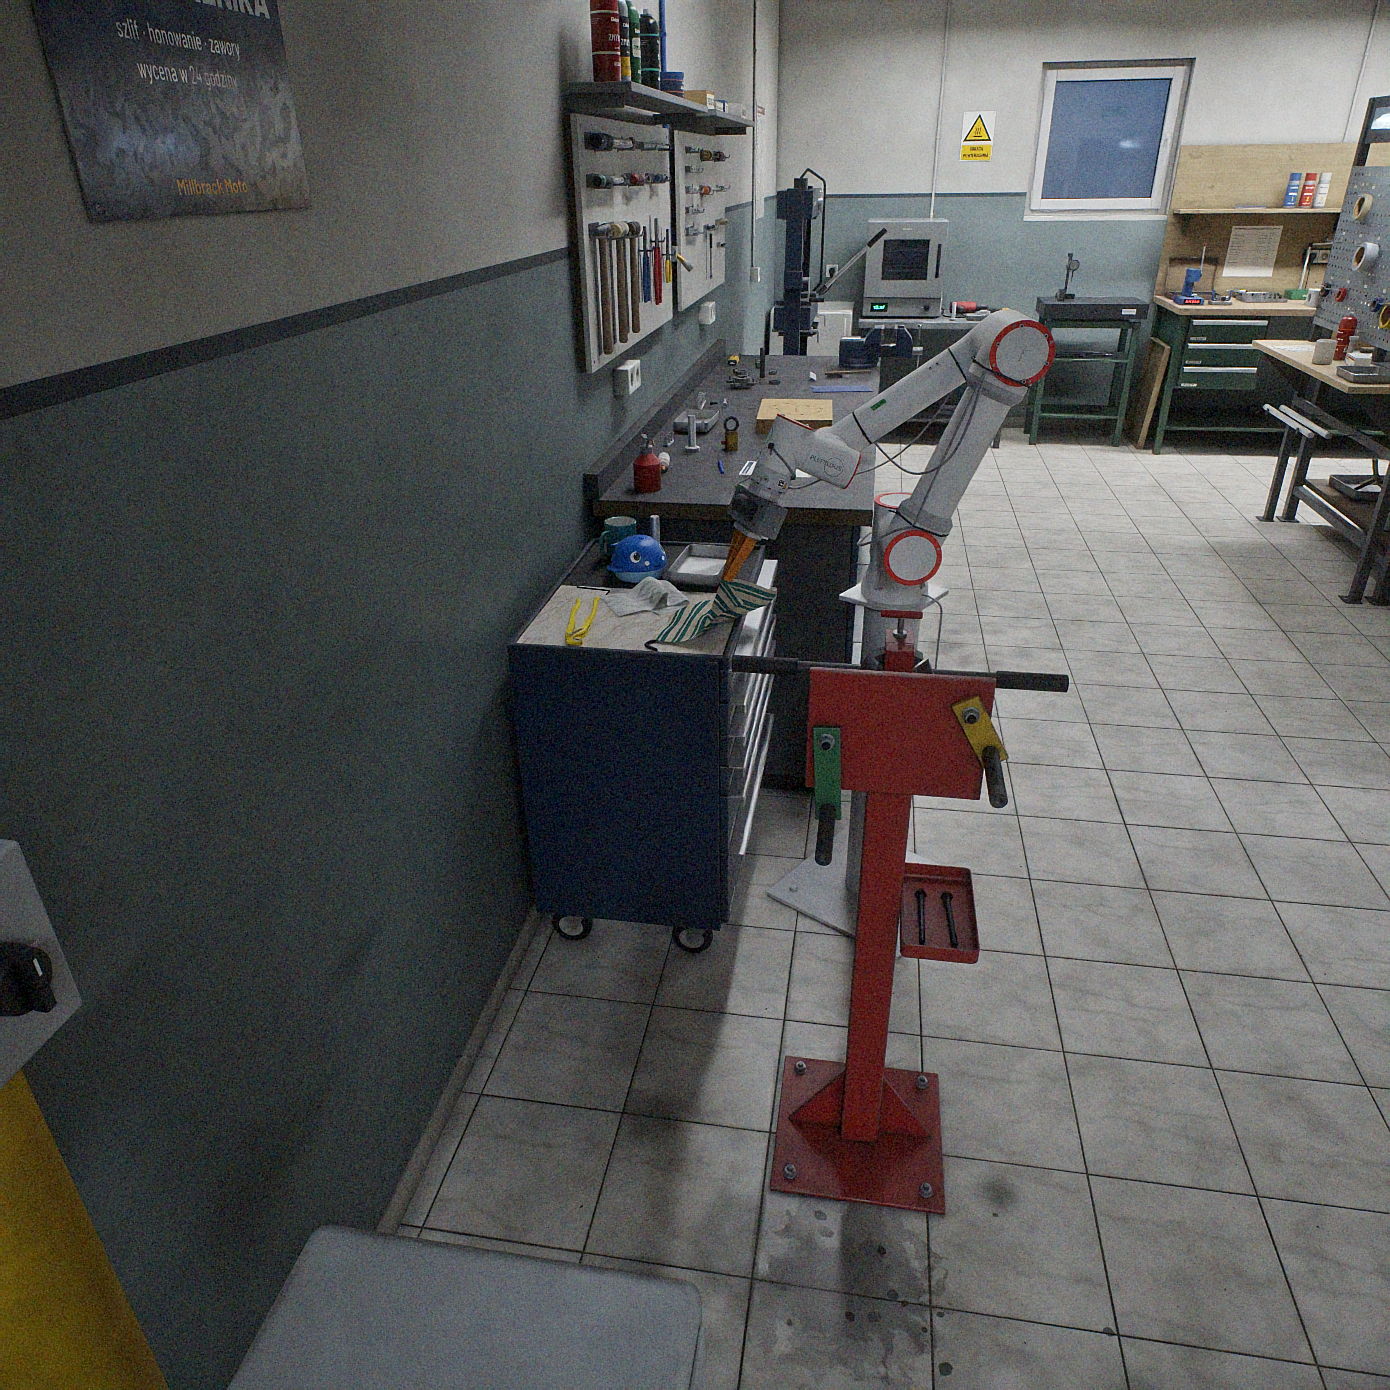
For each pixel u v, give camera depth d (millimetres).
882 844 1622
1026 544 5029
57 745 967
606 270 2541
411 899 1788
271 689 1316
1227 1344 1615
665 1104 2047
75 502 970
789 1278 1722
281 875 1369
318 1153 1518
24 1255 726
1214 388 6289
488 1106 2049
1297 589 4454
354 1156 1635
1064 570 4704
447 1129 2001
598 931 2516
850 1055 1848
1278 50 6014
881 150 6599
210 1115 1246
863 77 6429
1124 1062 2126
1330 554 4843
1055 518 5392
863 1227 1803
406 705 1717
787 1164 1908
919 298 6489
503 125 1973
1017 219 6652
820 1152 1931
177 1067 1177
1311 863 2718
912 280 6441
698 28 3825
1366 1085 2066
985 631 4099
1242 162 6271
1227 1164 1906
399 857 1728
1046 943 2454
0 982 598
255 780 1294
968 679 1405
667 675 2029
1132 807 2966
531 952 2451
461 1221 1824
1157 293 6684
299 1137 1460
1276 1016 2234
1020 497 5740
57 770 969
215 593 1189
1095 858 2751
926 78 6375
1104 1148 1941
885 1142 1948
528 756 2178
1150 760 3198
